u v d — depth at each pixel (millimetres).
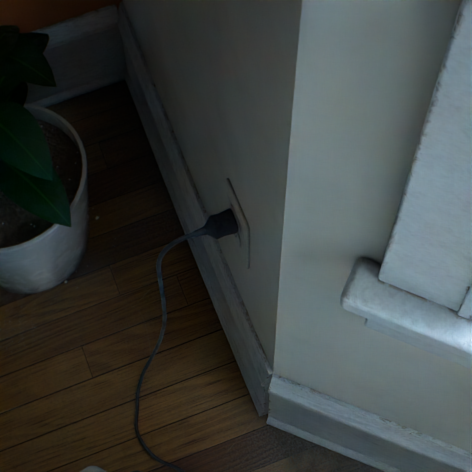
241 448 1515
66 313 1544
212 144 1156
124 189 1625
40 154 1134
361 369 1215
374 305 914
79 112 1660
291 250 979
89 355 1528
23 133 1126
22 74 1127
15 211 1381
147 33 1363
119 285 1571
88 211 1506
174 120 1402
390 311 914
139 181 1633
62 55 1556
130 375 1527
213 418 1524
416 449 1377
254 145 928
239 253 1256
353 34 636
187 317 1569
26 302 1540
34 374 1506
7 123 1125
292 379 1350
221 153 1118
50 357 1518
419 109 688
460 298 892
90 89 1670
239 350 1528
